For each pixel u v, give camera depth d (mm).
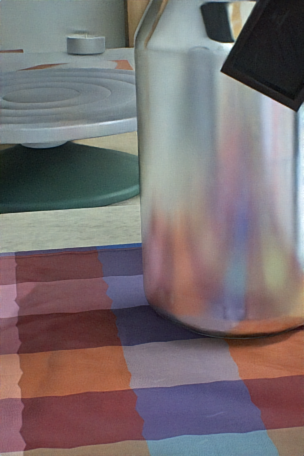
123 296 427
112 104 716
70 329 399
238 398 343
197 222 364
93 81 793
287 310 372
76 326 401
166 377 359
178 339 387
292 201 362
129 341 387
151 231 380
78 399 347
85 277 448
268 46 338
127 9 1226
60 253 477
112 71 828
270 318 371
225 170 356
